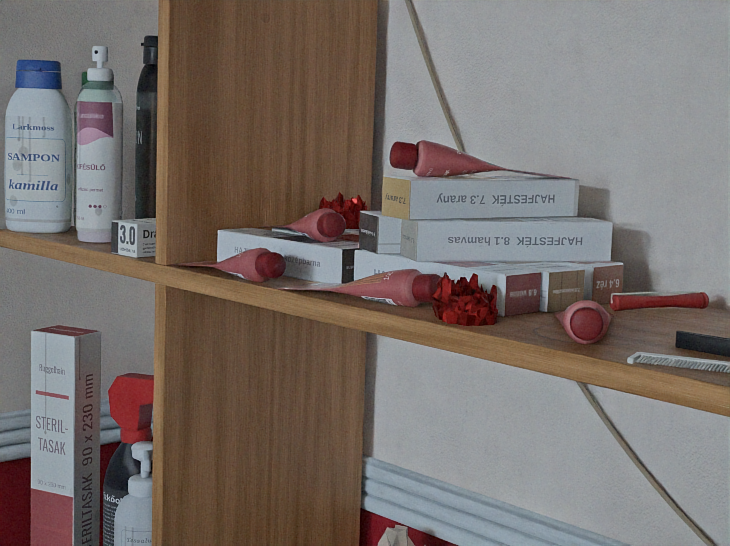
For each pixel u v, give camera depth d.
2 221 1.530
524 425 1.254
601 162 1.167
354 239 1.185
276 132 1.275
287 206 1.294
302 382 1.334
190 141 1.211
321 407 1.355
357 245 1.139
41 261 1.569
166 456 1.235
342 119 1.328
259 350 1.293
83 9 1.566
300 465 1.346
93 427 1.469
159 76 1.197
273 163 1.277
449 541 1.325
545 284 1.013
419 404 1.361
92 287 1.619
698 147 1.091
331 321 1.035
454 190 1.057
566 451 1.217
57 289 1.587
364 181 1.357
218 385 1.265
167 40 1.184
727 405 0.771
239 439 1.290
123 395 1.455
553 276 1.014
